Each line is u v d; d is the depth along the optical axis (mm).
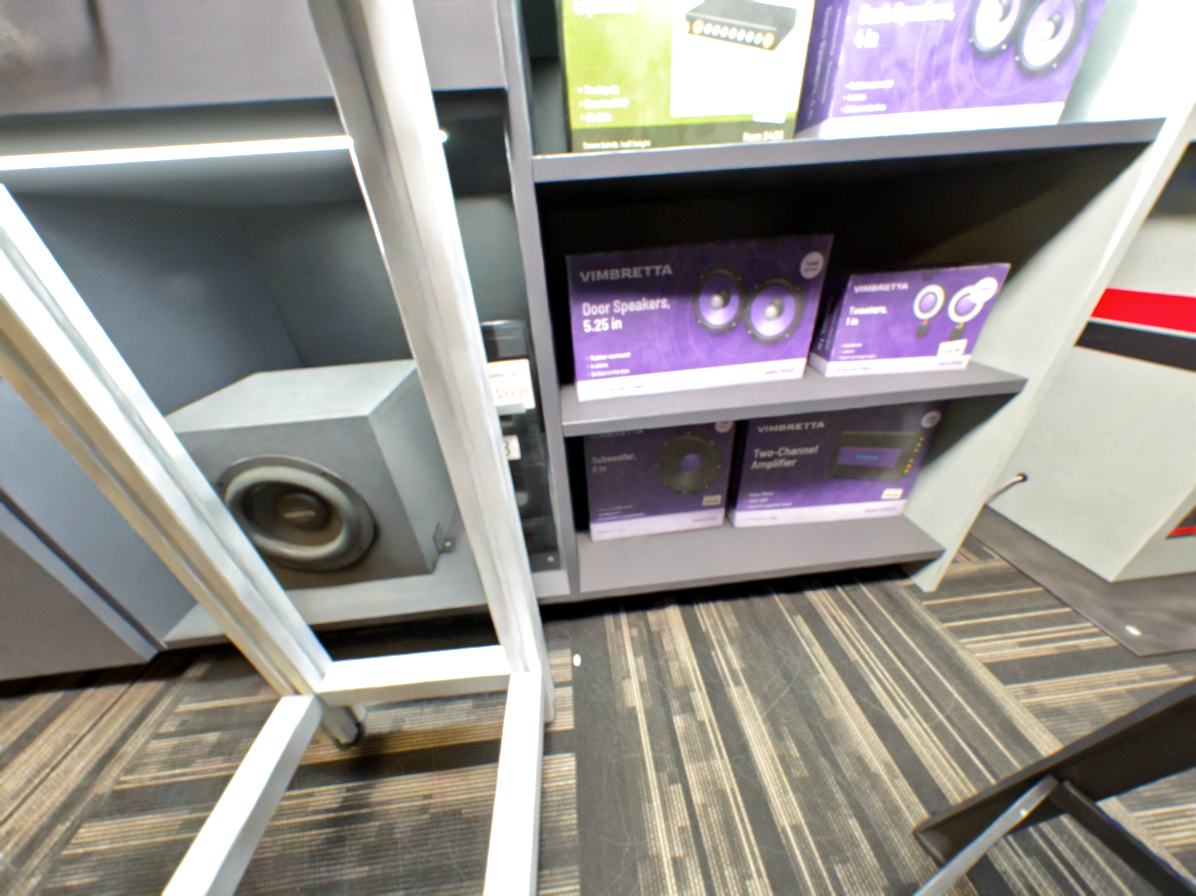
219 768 517
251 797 371
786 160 354
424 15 267
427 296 253
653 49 350
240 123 302
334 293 874
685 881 401
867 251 733
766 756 489
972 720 509
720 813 445
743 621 655
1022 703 522
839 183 641
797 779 467
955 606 654
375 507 577
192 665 650
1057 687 536
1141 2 374
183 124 299
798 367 537
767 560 636
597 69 351
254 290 817
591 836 435
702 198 778
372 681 462
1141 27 376
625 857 419
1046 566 706
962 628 619
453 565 672
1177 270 560
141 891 420
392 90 197
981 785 452
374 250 839
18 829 474
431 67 280
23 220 244
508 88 304
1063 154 442
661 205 846
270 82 276
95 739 558
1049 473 737
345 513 562
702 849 420
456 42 275
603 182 383
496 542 364
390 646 657
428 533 663
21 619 503
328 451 525
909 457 642
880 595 682
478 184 696
